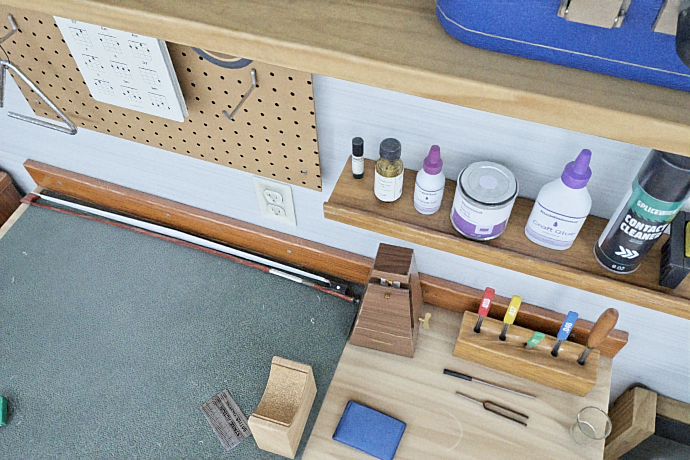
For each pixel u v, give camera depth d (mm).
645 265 710
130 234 1158
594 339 856
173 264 1114
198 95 812
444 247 742
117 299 1072
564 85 299
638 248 659
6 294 1085
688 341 904
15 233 1167
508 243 734
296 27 334
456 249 736
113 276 1102
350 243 1024
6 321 1051
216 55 653
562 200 658
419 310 1004
